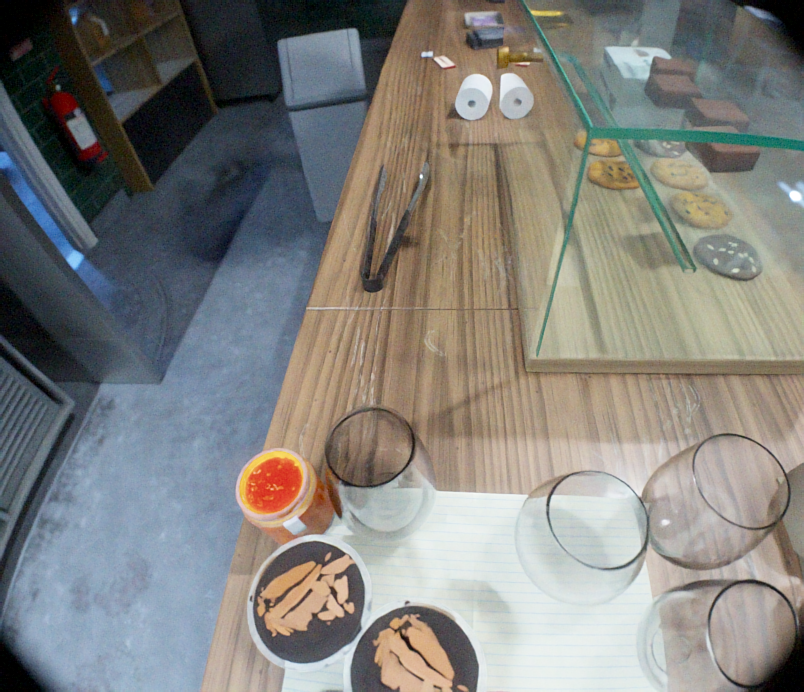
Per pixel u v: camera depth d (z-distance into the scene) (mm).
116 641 1105
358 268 619
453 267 603
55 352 1554
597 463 409
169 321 1911
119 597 1186
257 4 2861
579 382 468
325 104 1785
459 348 512
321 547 326
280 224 2303
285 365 1693
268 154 2843
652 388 455
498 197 700
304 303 1903
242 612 352
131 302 2021
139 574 1228
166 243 2303
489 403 462
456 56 1163
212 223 2377
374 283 572
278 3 3215
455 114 912
